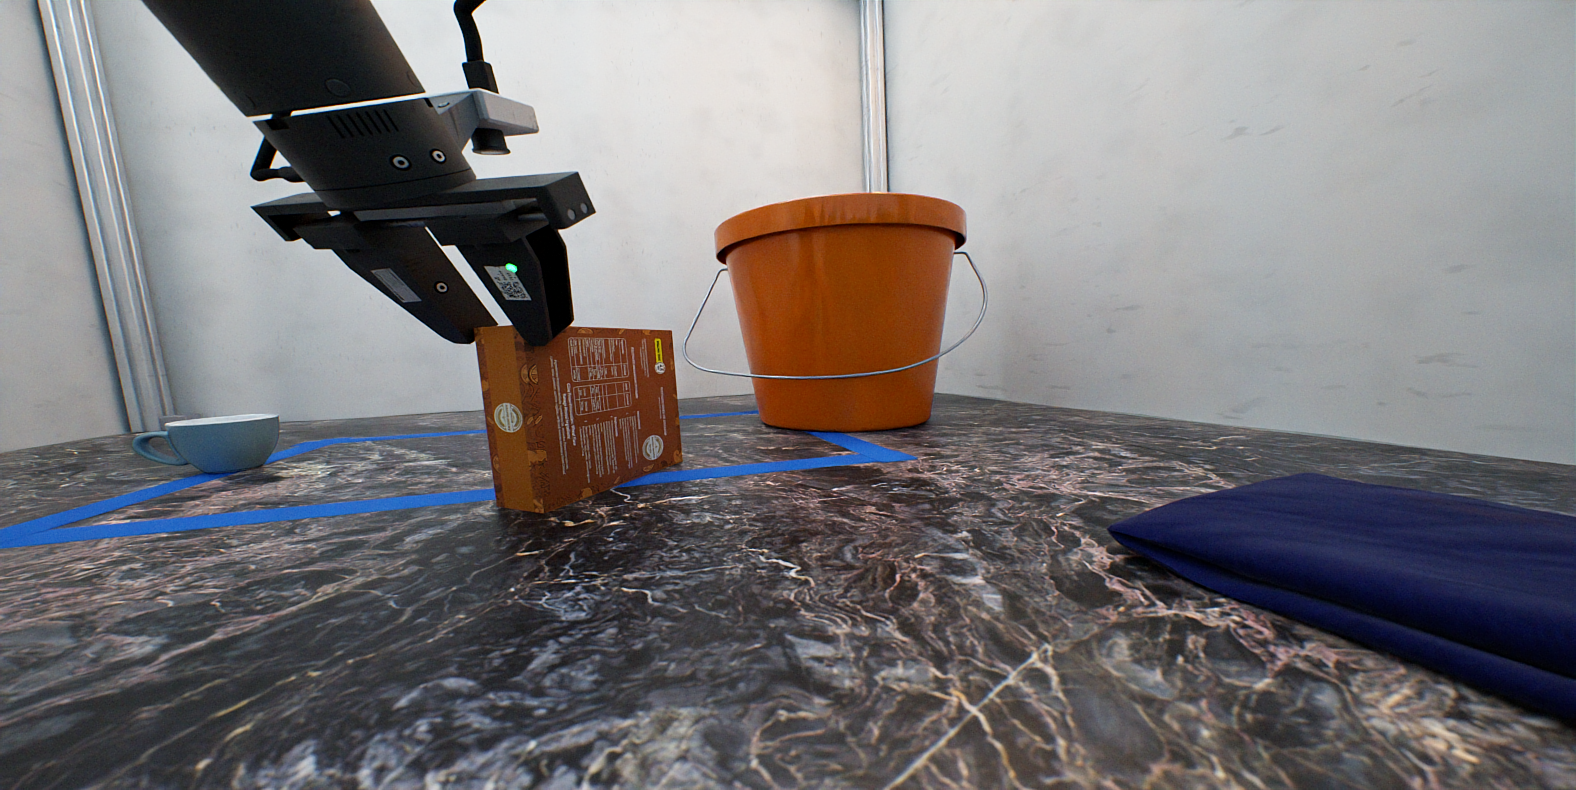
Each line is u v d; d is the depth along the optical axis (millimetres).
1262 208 412
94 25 649
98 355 649
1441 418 328
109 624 160
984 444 397
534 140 796
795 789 91
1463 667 110
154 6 138
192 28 140
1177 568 165
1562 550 148
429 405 799
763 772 95
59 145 624
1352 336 368
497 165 782
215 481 360
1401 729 100
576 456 278
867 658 129
